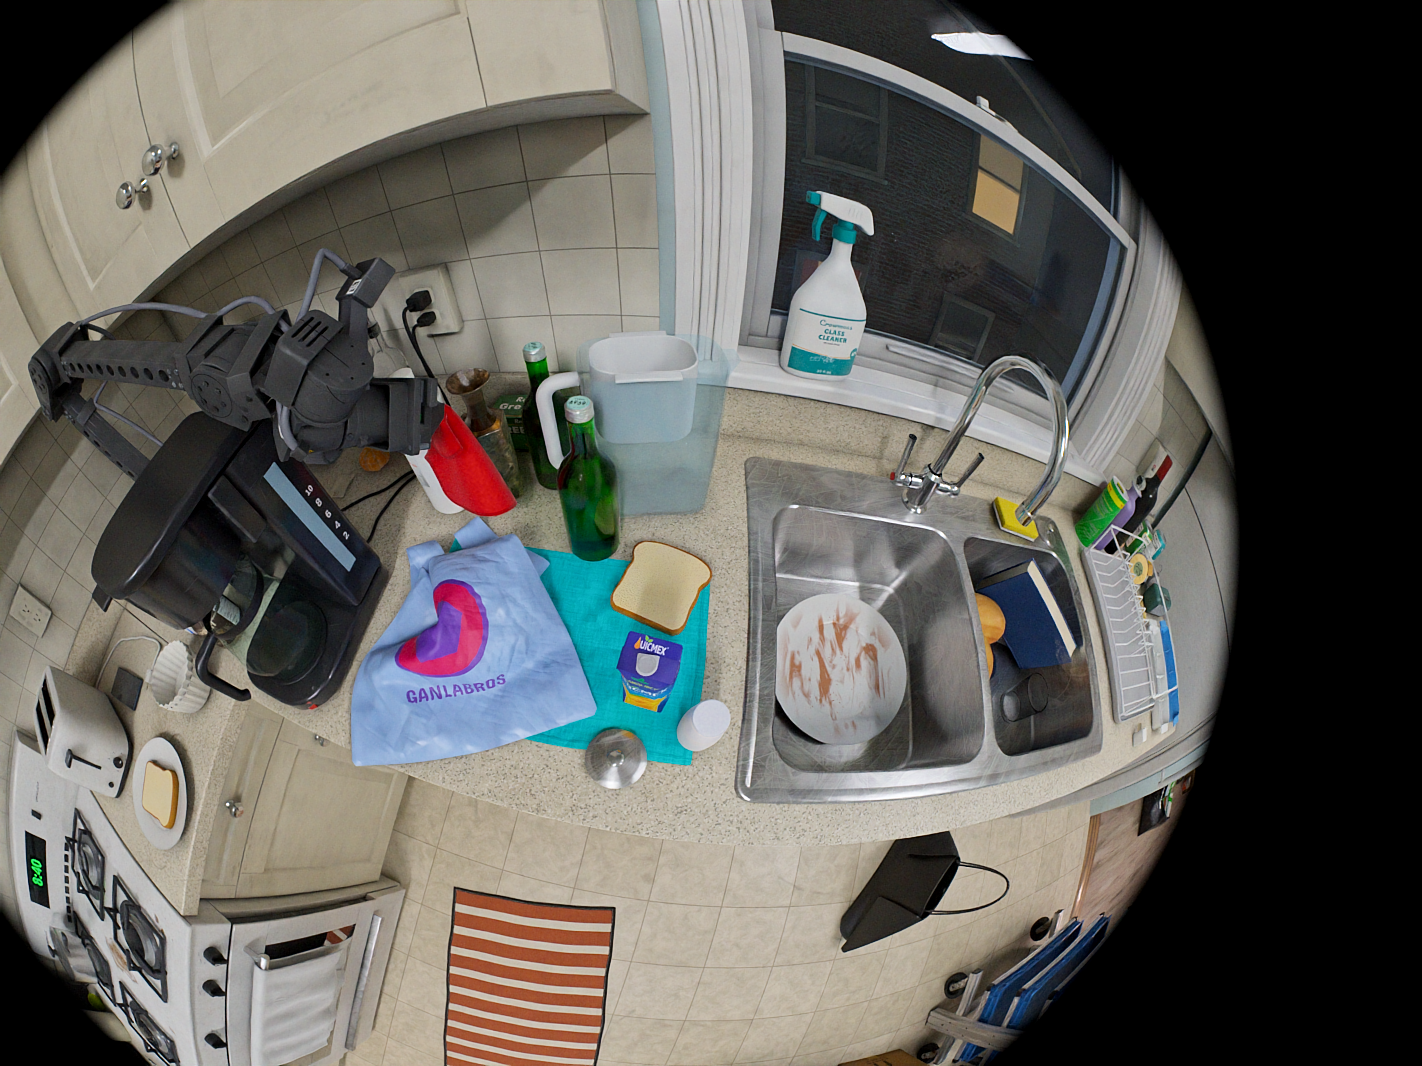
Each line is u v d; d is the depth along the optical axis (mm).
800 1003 571
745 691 438
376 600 562
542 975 795
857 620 616
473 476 486
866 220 319
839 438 607
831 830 325
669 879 958
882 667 563
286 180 175
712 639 483
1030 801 234
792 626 630
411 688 470
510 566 507
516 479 618
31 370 164
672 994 706
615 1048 587
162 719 478
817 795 350
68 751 273
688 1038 577
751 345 591
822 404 567
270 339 280
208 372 225
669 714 439
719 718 334
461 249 504
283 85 107
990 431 440
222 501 302
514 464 601
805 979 631
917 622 562
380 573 566
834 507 563
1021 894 430
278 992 311
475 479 489
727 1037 548
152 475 301
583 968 802
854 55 145
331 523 457
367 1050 531
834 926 730
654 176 369
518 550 522
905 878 649
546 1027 662
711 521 581
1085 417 340
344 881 776
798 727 529
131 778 403
